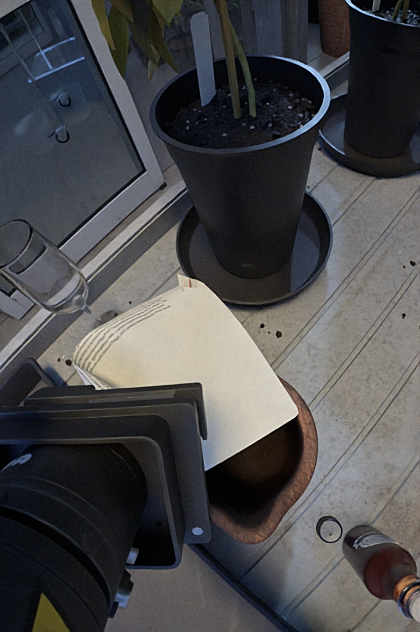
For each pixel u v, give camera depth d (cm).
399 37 29.5
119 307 46.9
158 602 31.1
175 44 183.7
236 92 25.0
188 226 48.0
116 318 25.5
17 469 9.5
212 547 33.0
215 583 31.1
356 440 34.9
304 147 24.7
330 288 42.1
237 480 34.1
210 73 26.8
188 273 43.5
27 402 14.5
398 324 38.6
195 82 29.7
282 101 27.1
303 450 19.7
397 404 35.2
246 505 23.6
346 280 42.5
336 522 30.4
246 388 21.9
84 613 6.4
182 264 43.9
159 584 31.9
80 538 7.8
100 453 11.4
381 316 39.8
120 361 24.9
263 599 29.9
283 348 40.3
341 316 40.4
